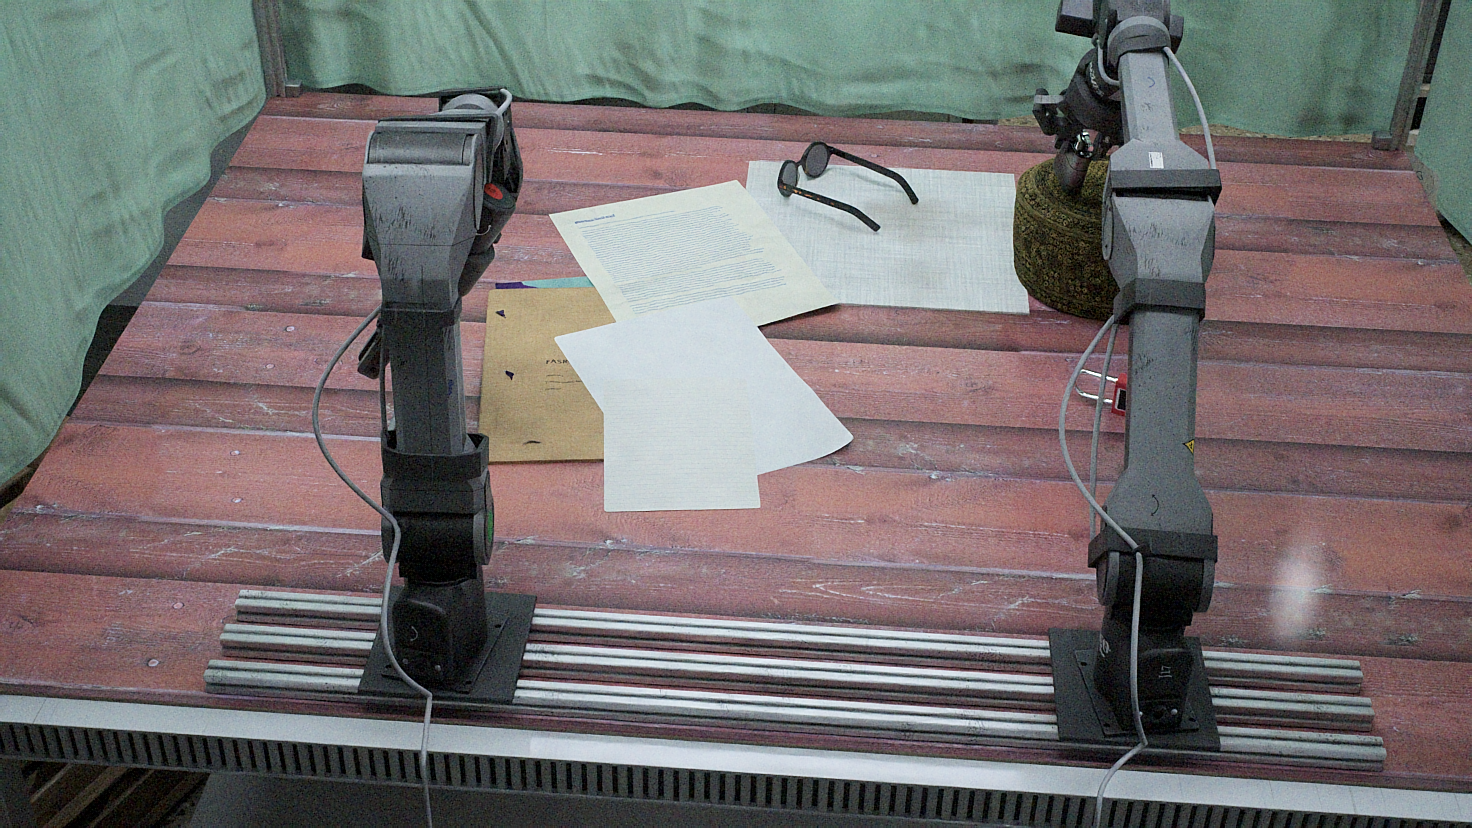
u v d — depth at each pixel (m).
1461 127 2.145
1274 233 2.154
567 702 1.485
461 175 1.325
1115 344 1.957
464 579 1.461
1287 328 1.987
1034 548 1.678
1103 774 1.455
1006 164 2.287
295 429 1.813
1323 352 1.949
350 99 2.412
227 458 1.773
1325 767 1.460
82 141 1.888
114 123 1.940
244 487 1.737
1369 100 2.340
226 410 1.838
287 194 2.201
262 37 2.539
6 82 1.684
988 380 1.898
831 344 1.950
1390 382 1.904
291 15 2.399
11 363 1.704
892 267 2.074
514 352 1.921
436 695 1.478
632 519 1.705
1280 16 2.277
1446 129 2.248
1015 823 1.465
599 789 1.483
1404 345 1.962
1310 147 2.334
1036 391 1.883
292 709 1.498
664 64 2.370
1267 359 1.937
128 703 1.506
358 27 2.402
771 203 2.191
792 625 1.559
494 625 1.539
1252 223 2.173
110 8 1.923
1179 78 2.327
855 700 1.515
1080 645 1.534
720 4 2.323
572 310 1.989
